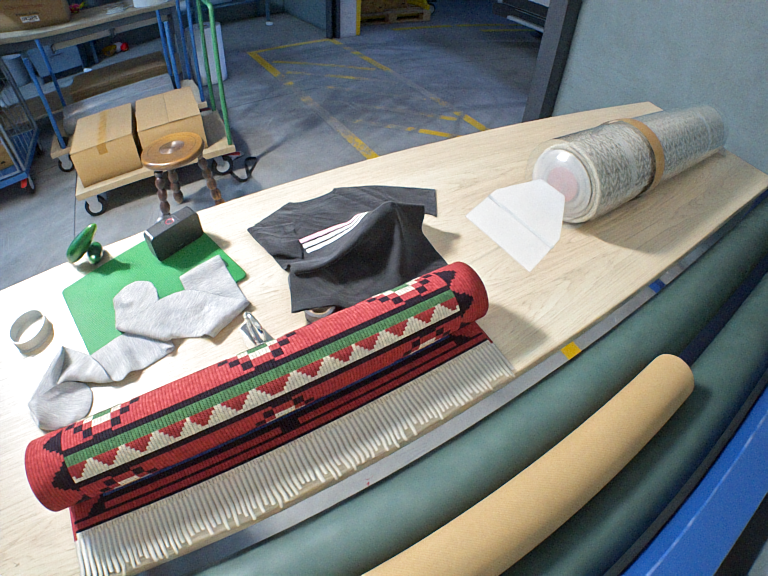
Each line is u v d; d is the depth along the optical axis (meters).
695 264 0.755
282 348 0.464
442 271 0.561
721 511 0.390
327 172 0.855
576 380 0.547
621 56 1.745
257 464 0.451
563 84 2.143
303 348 0.465
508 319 0.613
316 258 0.671
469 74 3.492
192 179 2.208
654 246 0.750
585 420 0.514
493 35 4.633
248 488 0.431
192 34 2.165
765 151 1.328
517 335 0.593
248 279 0.646
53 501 0.344
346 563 0.388
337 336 0.478
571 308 0.632
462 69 3.576
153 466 0.395
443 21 4.961
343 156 2.393
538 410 0.515
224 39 4.190
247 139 2.517
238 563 0.388
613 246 0.741
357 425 0.491
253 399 0.432
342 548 0.397
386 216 0.653
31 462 0.343
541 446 0.485
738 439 0.487
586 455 0.427
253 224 0.735
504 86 3.350
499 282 0.663
